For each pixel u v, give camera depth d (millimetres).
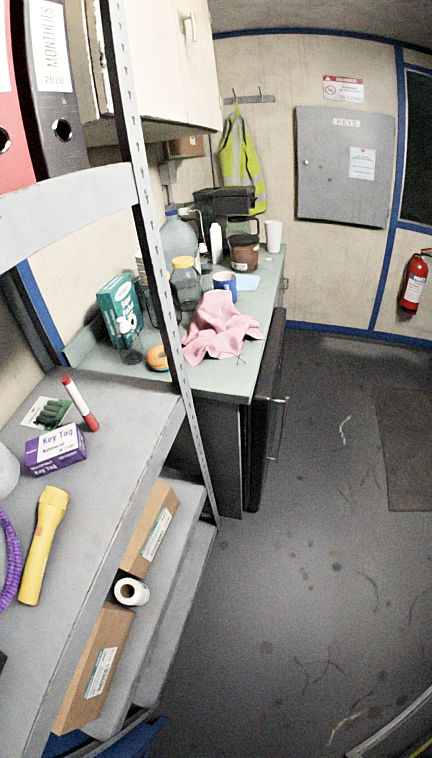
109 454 477
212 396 665
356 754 311
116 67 183
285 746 445
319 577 1001
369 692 562
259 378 745
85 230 720
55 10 91
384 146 1099
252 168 1467
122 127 269
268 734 504
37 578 295
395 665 620
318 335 2229
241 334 739
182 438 848
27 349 611
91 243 760
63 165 239
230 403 670
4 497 412
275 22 686
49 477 446
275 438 1568
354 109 1047
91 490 426
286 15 594
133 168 283
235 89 1151
